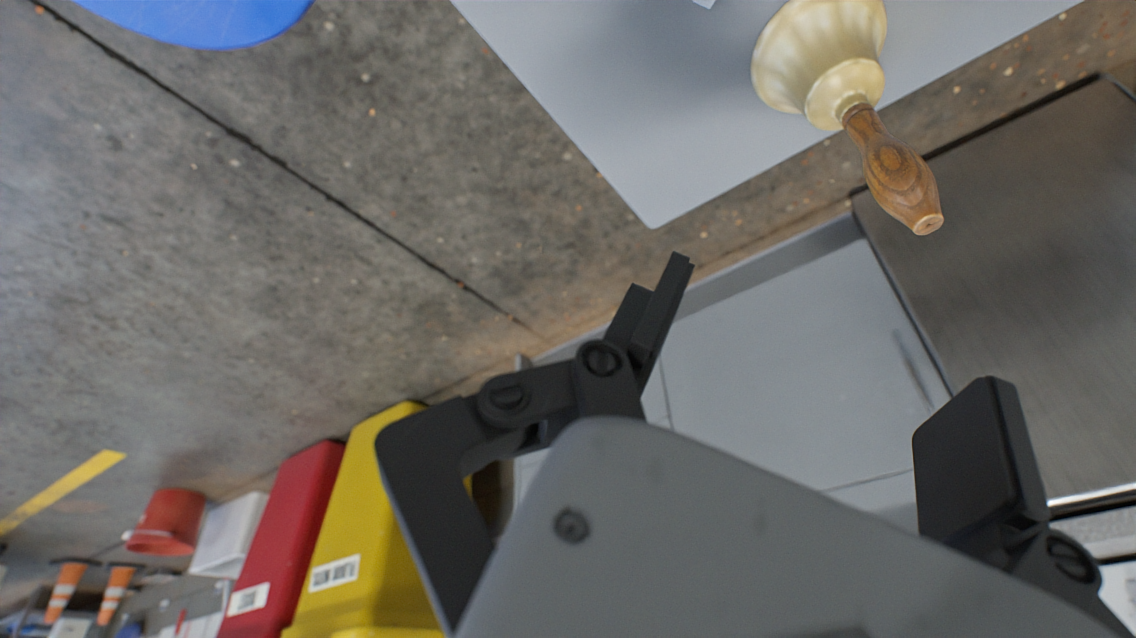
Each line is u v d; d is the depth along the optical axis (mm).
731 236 1515
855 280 1303
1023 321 1024
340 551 1841
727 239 1523
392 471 97
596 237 1476
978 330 1062
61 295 1497
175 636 3451
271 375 1917
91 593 4371
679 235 1495
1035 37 1101
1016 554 105
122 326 1629
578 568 71
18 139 1109
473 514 94
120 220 1300
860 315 1256
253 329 1691
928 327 1119
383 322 1714
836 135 1261
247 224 1342
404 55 1031
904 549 81
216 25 541
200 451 2377
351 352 1838
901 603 75
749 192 1385
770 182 1363
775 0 307
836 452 1150
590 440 85
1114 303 955
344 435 2359
